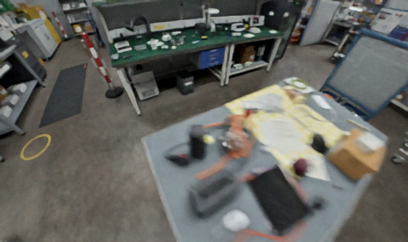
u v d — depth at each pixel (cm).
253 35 196.7
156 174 54.2
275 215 44.8
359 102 148.9
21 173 118.7
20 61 186.3
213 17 209.6
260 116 77.9
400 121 193.6
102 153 141.7
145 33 180.4
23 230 88.5
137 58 130.9
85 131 160.3
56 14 374.0
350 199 48.5
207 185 44.3
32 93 211.2
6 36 168.8
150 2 159.1
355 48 134.1
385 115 202.1
